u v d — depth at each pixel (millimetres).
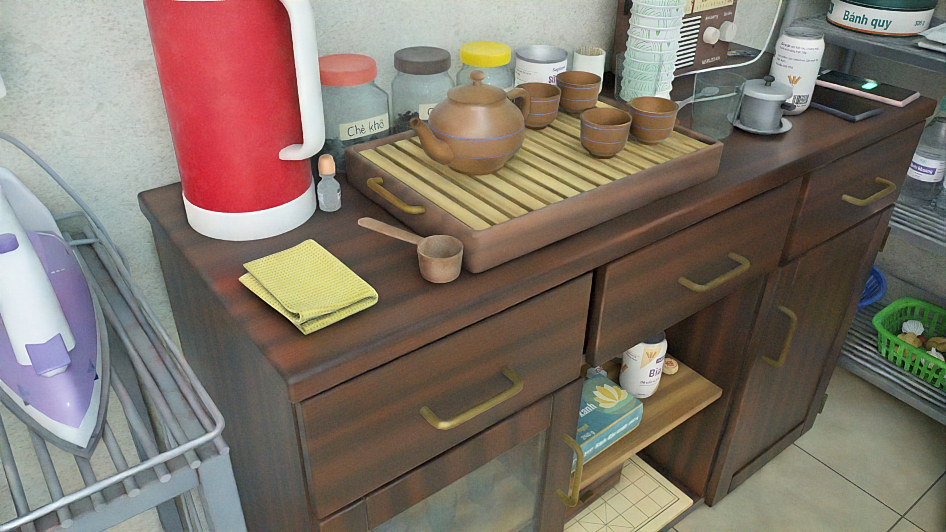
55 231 699
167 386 621
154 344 658
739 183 900
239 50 665
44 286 534
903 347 1574
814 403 1497
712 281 902
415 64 919
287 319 653
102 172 837
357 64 875
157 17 655
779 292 1125
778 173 940
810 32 1070
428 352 679
